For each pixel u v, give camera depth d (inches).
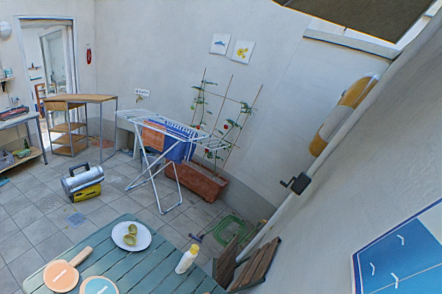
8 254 69.41
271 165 52.88
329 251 9.91
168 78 58.95
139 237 34.72
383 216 4.85
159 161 87.42
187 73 51.14
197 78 50.11
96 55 70.68
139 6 36.51
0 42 43.45
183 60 47.28
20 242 72.08
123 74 72.20
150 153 95.11
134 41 52.13
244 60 32.21
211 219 78.35
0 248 71.05
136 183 90.41
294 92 28.31
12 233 74.71
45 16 41.89
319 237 12.97
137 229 33.85
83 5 42.92
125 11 41.03
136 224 35.84
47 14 41.33
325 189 17.05
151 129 55.80
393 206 4.23
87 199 83.71
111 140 120.16
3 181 94.55
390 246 3.75
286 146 42.71
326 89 20.85
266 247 30.12
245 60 31.98
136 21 42.96
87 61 71.92
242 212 79.67
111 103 94.69
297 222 23.89
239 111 48.43
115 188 87.93
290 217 31.13
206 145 72.48
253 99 40.65
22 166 104.21
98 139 122.41
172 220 77.01
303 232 18.58
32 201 84.59
